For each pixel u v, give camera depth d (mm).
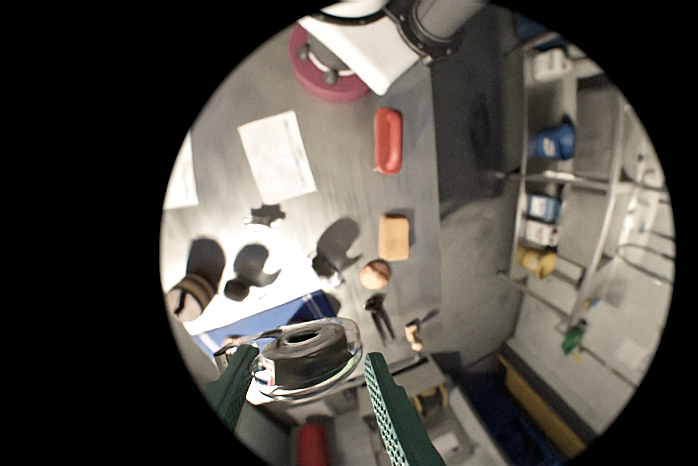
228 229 303
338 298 451
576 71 1113
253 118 258
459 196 1486
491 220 1711
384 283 475
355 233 411
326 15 126
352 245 418
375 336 541
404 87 336
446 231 1559
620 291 1276
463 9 114
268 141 282
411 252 485
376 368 107
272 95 256
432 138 398
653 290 1020
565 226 1215
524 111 1219
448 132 1259
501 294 2207
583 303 1199
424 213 459
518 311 2547
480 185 1525
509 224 1827
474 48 1075
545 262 1775
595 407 1532
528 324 2456
